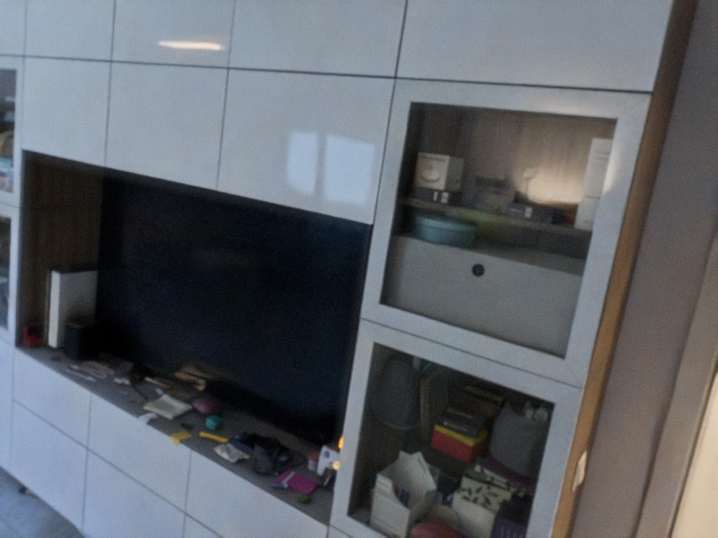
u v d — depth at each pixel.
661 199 1.523
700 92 1.457
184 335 2.380
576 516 1.709
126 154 2.064
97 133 2.149
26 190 2.506
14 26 2.404
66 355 2.571
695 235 1.487
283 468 1.945
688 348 1.502
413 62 1.424
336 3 1.532
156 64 1.971
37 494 2.601
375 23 1.472
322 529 1.700
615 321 1.466
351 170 1.547
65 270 2.563
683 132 1.484
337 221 1.916
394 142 1.469
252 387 2.190
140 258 2.498
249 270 2.151
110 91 2.086
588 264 1.236
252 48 1.703
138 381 2.443
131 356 2.586
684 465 1.528
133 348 2.575
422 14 1.401
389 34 1.453
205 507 1.979
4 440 2.732
